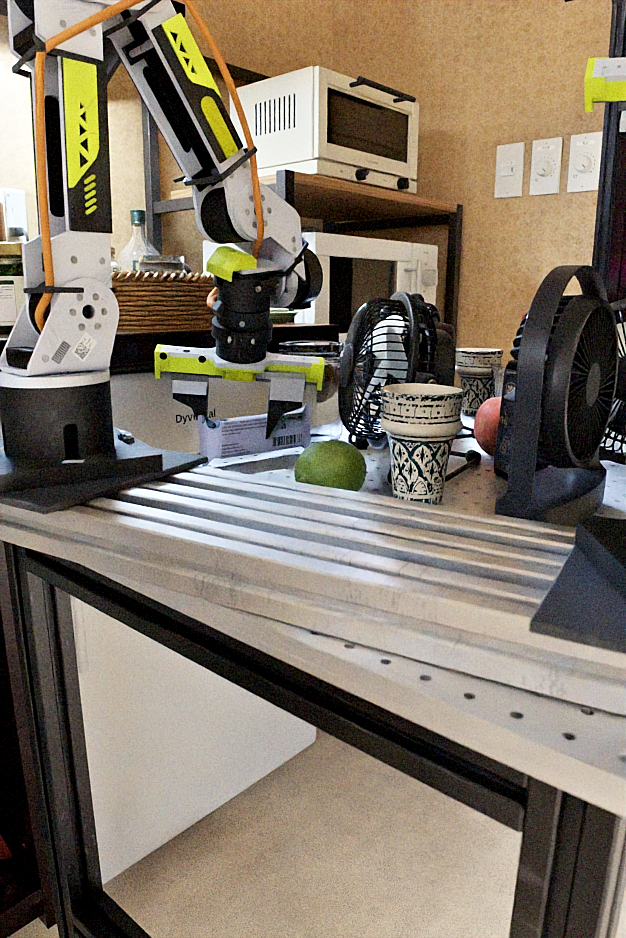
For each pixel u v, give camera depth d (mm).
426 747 371
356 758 1360
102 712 943
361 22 1753
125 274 900
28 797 908
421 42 1650
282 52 1705
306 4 1735
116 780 982
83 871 771
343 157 1364
